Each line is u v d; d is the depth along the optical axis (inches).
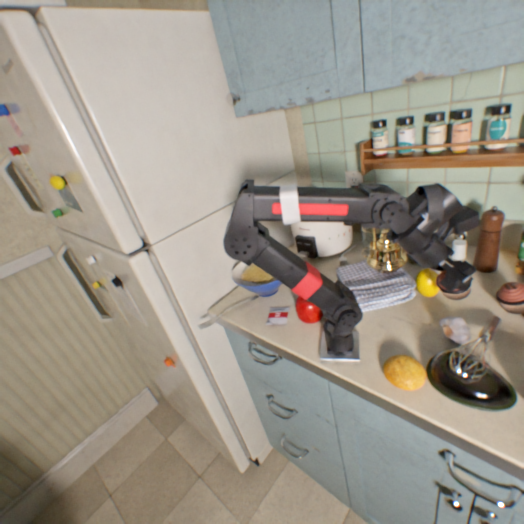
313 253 38.35
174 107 28.79
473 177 32.37
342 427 30.42
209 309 35.55
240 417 45.01
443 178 34.33
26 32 20.11
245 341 35.41
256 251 19.09
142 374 64.66
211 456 55.58
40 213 42.73
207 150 32.43
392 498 31.92
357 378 23.24
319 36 23.83
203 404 39.71
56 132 23.11
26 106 24.65
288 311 31.86
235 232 18.37
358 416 27.26
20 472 50.48
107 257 32.93
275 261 20.26
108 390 59.55
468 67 18.80
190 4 44.78
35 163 32.52
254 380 40.13
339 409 28.91
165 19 26.74
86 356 55.24
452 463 20.80
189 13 28.29
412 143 32.95
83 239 37.30
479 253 30.29
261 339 29.61
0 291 44.39
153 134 27.73
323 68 24.89
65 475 55.59
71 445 56.01
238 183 36.59
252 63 29.00
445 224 20.96
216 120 32.63
